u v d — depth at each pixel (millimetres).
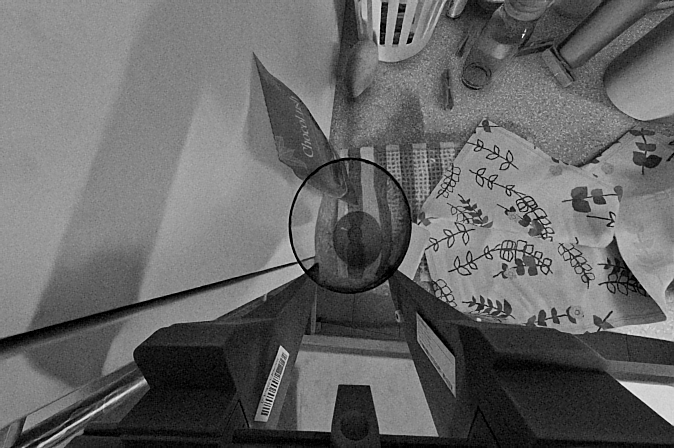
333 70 299
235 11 87
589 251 227
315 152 120
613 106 255
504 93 278
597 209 224
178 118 65
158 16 57
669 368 204
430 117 287
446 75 285
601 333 928
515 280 231
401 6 316
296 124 112
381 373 211
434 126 284
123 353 56
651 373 195
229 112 88
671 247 204
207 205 80
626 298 215
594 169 240
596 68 267
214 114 80
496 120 273
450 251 246
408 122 291
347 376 215
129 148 52
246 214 107
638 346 901
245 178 104
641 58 225
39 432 63
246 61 97
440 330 60
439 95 292
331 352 223
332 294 1132
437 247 249
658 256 209
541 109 267
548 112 265
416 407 201
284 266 181
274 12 119
